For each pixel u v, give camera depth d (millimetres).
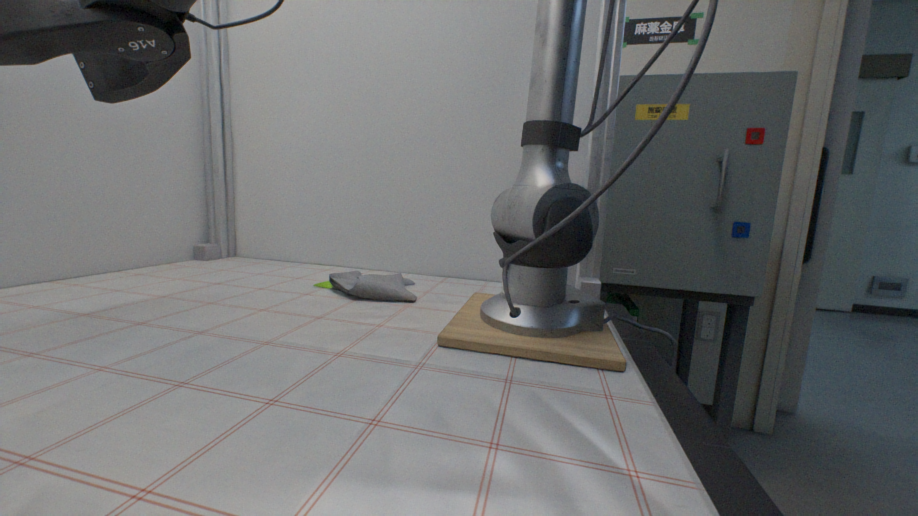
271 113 610
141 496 140
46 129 421
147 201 533
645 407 222
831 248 3139
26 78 402
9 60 260
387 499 144
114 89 319
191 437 174
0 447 162
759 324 1302
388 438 181
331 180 600
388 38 549
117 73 320
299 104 596
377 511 139
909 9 2881
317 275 539
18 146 400
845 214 3086
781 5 1176
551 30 303
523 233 306
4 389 206
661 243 947
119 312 340
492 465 166
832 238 3128
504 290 317
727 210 903
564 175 312
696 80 885
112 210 491
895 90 2961
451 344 294
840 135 1323
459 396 223
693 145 903
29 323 303
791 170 1224
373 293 418
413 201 572
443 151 551
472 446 178
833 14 1141
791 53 1185
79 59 327
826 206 1358
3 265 396
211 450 166
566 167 322
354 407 206
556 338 302
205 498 140
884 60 2882
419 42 540
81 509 133
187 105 581
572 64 307
